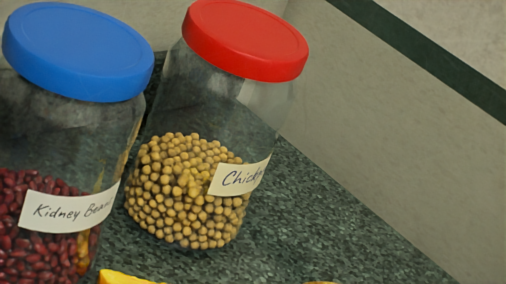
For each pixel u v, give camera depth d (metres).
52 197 0.653
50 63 0.608
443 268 0.973
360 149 1.022
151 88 0.958
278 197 0.931
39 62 0.608
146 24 0.919
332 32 1.023
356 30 1.001
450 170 0.950
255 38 0.748
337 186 0.987
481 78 0.910
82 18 0.676
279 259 0.846
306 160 1.011
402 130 0.981
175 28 0.952
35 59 0.610
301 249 0.870
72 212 0.667
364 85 1.005
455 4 0.917
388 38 0.976
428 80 0.951
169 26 0.944
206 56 0.728
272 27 0.778
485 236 0.934
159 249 0.801
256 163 0.779
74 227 0.677
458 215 0.951
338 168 1.047
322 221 0.922
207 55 0.727
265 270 0.826
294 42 0.767
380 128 1.000
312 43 1.045
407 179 0.986
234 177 0.774
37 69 0.611
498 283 0.932
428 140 0.962
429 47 0.944
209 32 0.727
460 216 0.950
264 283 0.810
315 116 1.058
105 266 0.760
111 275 0.730
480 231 0.937
